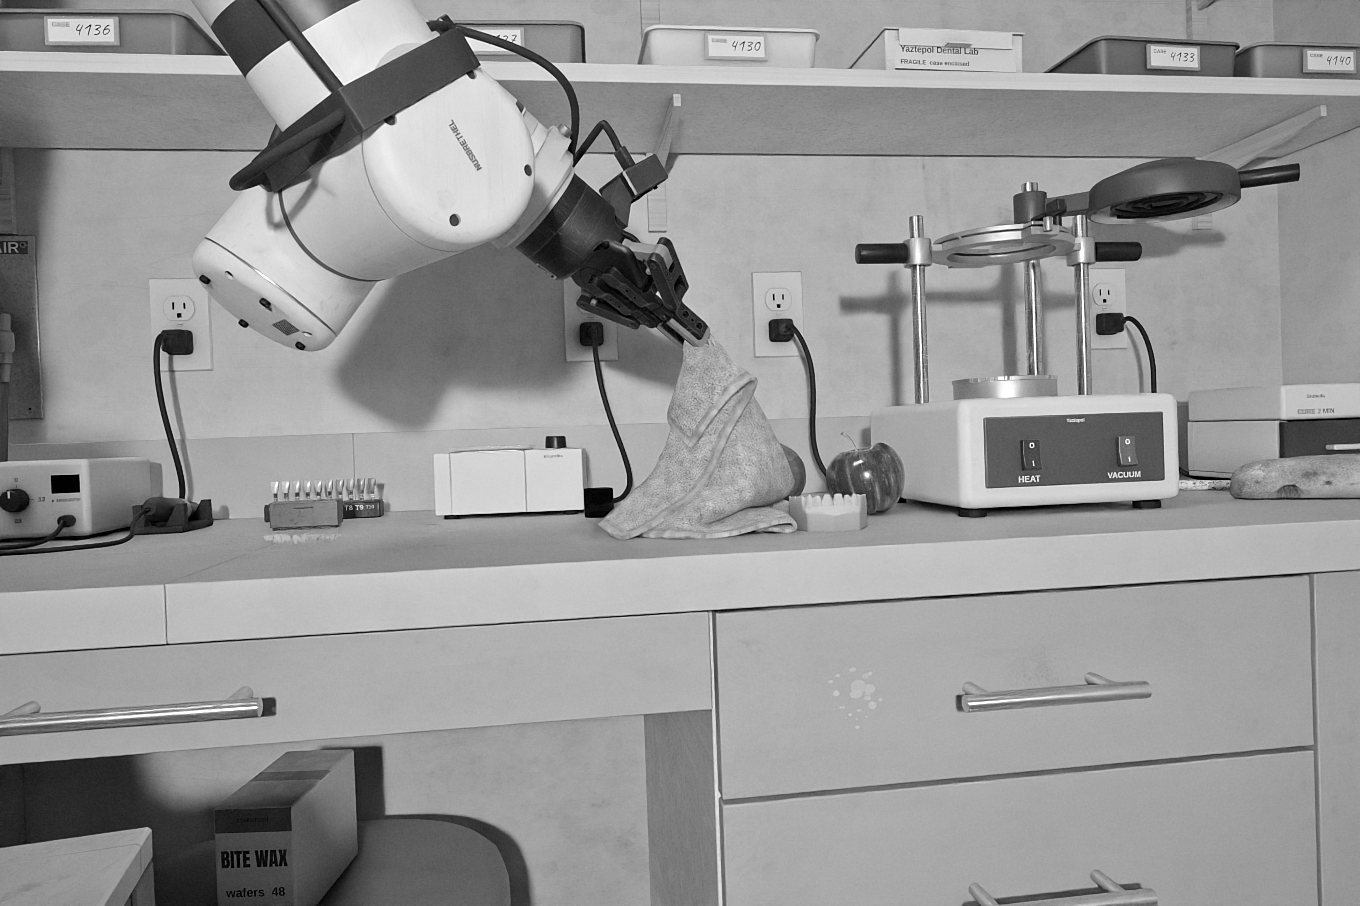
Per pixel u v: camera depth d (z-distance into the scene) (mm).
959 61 1079
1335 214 1257
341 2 459
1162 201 1026
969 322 1289
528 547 714
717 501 755
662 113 1067
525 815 1210
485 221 499
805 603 642
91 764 1135
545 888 1214
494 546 729
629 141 1163
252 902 812
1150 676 702
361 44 466
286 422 1163
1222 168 934
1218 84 1066
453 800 1197
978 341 1292
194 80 925
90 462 927
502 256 1199
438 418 1189
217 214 1149
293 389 1164
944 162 1282
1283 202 1344
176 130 1066
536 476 1013
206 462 1133
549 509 1014
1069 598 692
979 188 1290
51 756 594
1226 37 1341
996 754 685
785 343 1248
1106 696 649
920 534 707
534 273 1205
